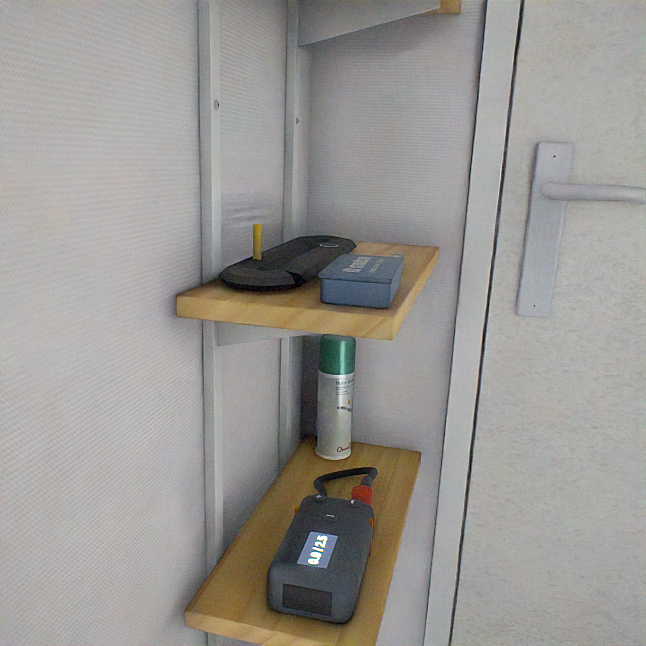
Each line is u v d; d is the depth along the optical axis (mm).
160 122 406
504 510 786
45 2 294
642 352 695
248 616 491
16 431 306
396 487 692
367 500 593
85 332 351
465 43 662
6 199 284
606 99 642
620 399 714
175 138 427
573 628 802
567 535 773
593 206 671
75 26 316
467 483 835
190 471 508
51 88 304
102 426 378
